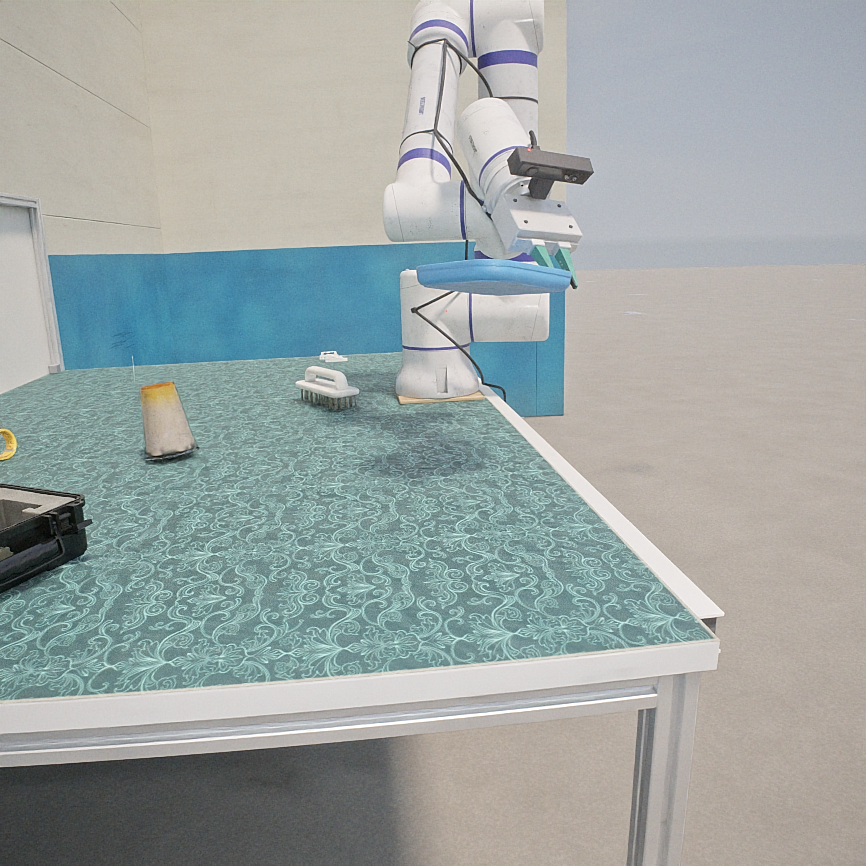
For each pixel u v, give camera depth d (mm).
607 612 660
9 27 2404
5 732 549
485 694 589
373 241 4498
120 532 894
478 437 1291
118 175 3567
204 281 4452
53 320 2230
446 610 675
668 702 625
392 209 1177
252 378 2000
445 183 1178
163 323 4301
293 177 4349
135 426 1470
